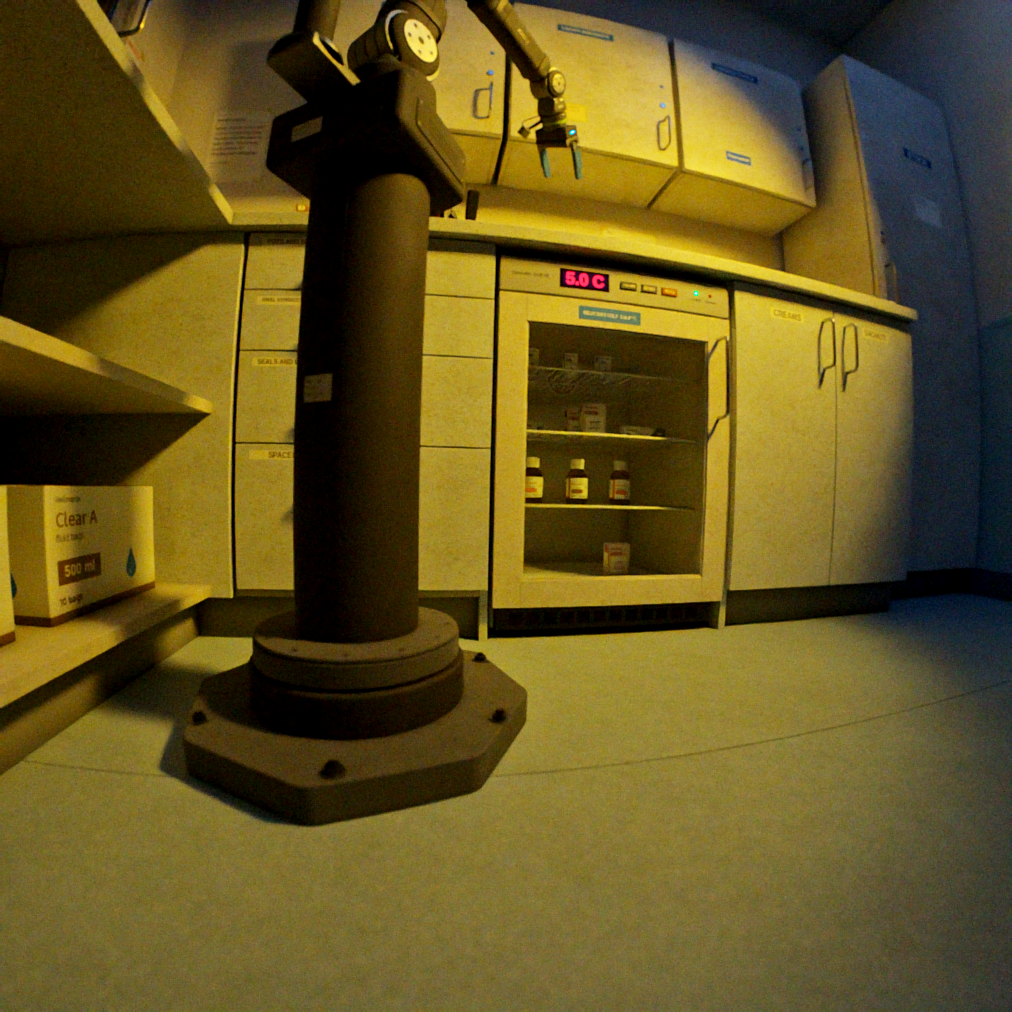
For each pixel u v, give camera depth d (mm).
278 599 993
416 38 580
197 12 1289
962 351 1391
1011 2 943
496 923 321
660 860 388
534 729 648
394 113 482
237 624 979
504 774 535
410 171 567
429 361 969
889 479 1198
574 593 1053
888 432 1189
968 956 229
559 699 749
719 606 1142
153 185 685
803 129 1444
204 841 376
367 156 536
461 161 637
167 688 692
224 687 620
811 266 1590
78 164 585
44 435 831
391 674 533
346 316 546
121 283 843
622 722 669
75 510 607
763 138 1416
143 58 1097
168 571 897
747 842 402
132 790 429
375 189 542
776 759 548
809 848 382
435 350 970
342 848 394
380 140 514
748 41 1678
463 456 993
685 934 303
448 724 563
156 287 858
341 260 542
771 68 1703
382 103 484
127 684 681
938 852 342
